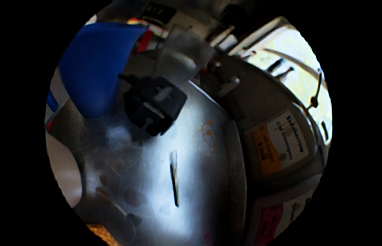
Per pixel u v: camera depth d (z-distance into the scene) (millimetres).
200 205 104
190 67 371
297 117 89
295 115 96
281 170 98
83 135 51
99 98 54
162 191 89
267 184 174
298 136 80
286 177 118
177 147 141
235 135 235
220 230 78
